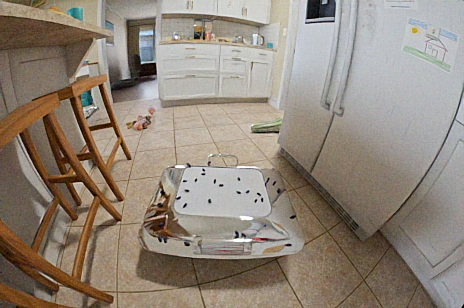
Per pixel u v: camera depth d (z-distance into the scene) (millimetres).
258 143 1350
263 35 2241
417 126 284
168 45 1589
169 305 350
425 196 309
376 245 505
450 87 133
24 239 198
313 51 683
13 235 88
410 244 329
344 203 634
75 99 418
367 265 430
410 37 212
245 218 476
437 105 196
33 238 247
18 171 254
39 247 257
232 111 2033
